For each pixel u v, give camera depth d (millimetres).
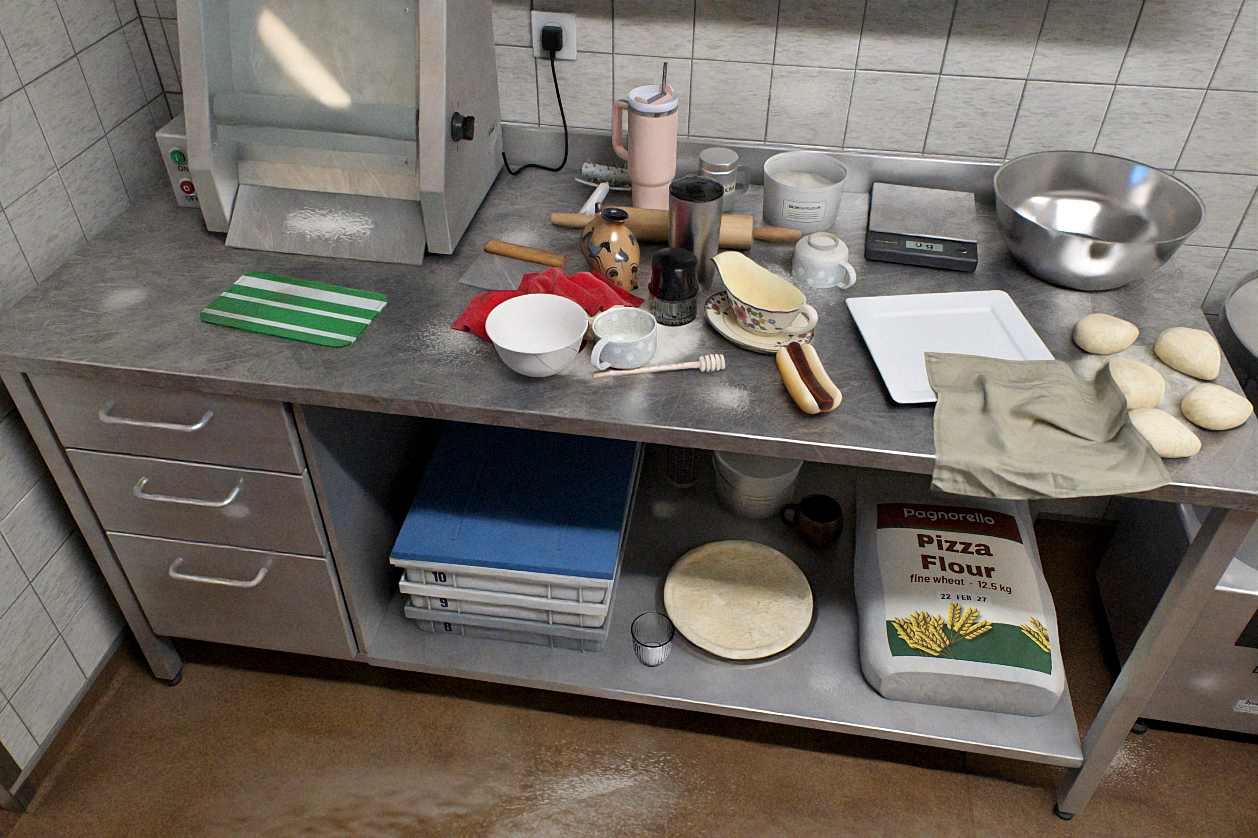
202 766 1961
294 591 1796
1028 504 2306
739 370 1488
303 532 1684
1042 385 1436
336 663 2146
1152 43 1700
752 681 1887
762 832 1868
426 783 1935
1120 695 1649
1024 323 1550
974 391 1419
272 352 1508
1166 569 1906
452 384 1453
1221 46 1687
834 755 1992
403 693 2090
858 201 1904
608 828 1870
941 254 1699
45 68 1724
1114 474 1321
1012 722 1829
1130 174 1759
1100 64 1733
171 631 1941
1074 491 1329
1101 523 2397
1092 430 1380
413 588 1864
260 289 1634
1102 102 1773
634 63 1855
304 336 1535
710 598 2016
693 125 1914
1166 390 1462
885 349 1505
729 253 1566
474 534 1828
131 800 1907
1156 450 1331
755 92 1850
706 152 1833
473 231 1799
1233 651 1824
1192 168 1824
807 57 1799
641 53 1841
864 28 1752
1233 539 1388
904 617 1874
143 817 1882
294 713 2052
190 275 1671
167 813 1888
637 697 1870
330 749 1990
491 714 2053
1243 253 1913
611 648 1941
